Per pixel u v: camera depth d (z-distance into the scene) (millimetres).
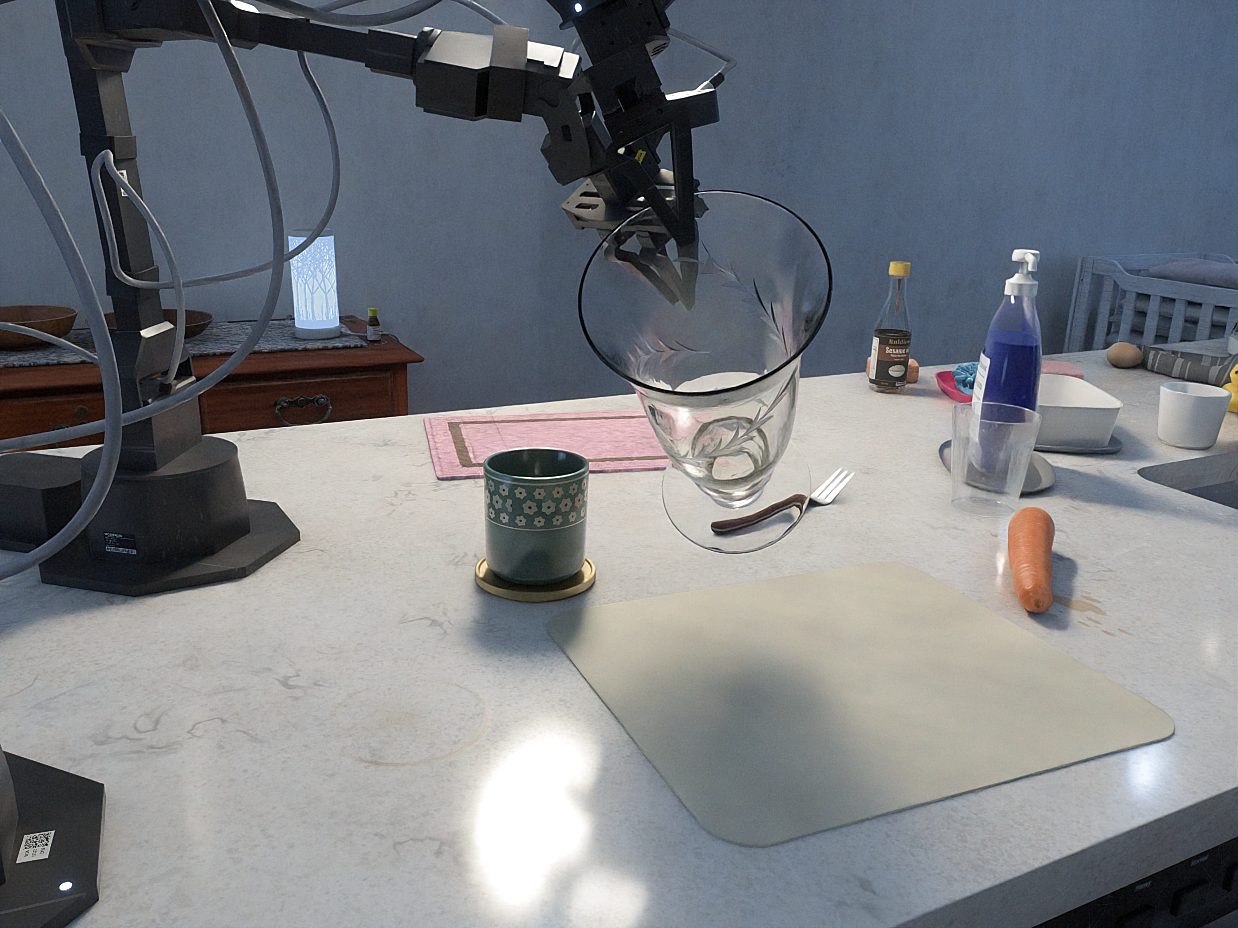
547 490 797
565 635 761
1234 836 623
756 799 578
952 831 559
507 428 1283
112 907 486
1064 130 3984
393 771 596
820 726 652
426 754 613
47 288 2279
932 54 3595
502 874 516
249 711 653
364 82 2461
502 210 2707
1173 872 659
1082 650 766
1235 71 4337
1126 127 4134
